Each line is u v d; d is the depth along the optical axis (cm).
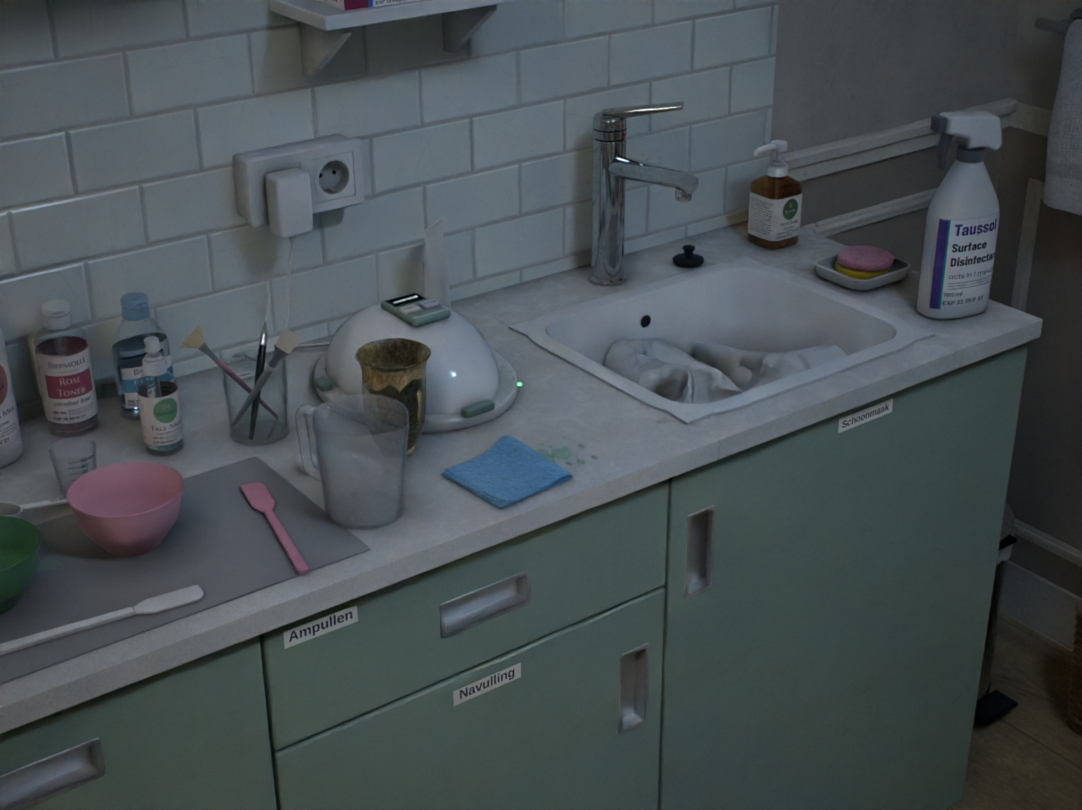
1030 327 201.7
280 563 149.4
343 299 198.2
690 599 181.6
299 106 184.7
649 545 173.8
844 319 207.1
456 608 161.5
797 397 182.1
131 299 172.9
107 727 138.5
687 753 191.9
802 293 212.5
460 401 174.9
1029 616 293.5
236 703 146.4
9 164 166.3
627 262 221.7
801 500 187.6
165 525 149.3
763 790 204.9
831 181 246.5
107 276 177.7
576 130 211.3
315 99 185.7
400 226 199.5
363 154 192.4
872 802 222.8
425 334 176.7
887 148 250.3
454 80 196.6
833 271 212.8
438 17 191.9
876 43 242.1
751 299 219.4
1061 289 268.1
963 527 211.4
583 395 182.8
